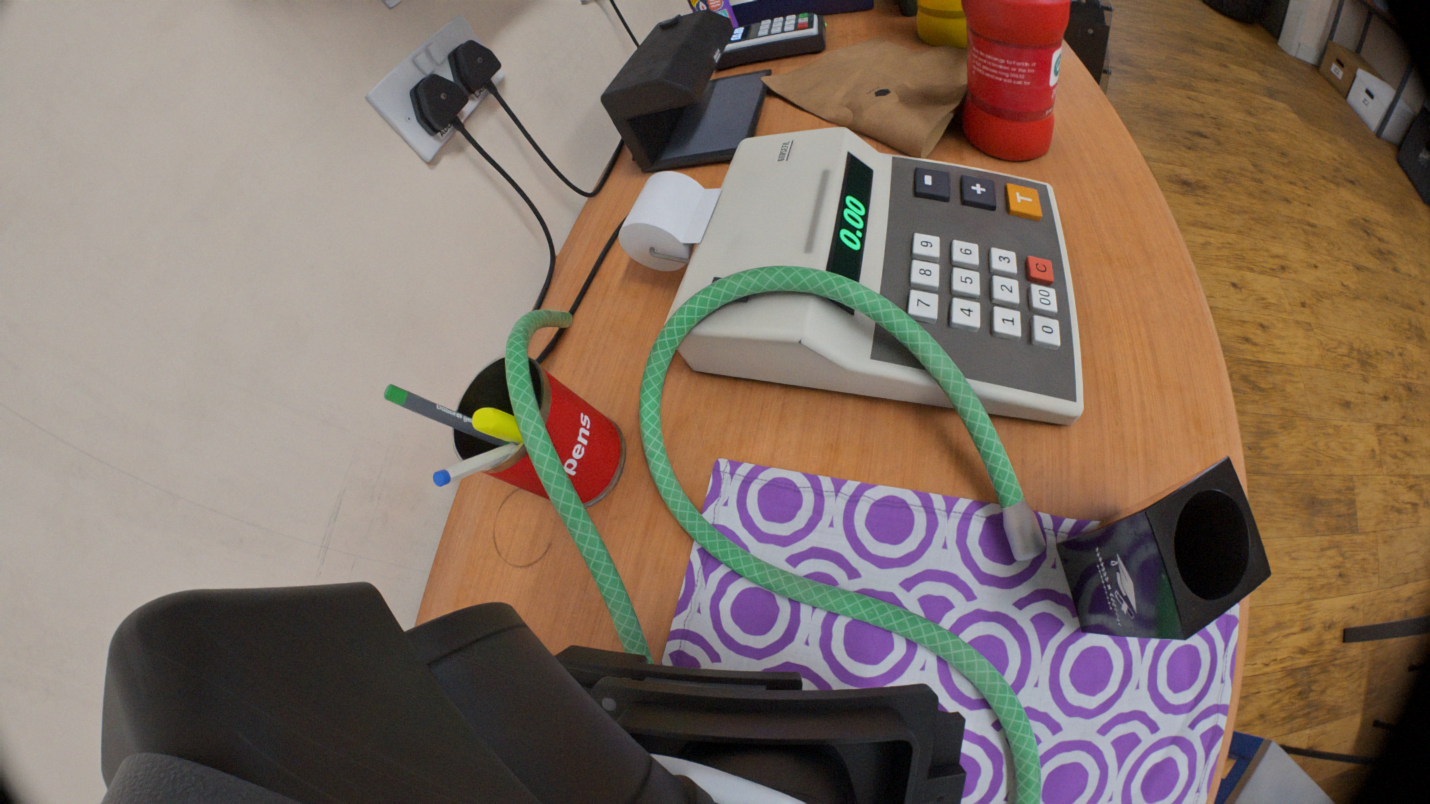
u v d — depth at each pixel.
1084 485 0.193
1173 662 0.120
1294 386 0.485
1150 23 1.186
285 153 0.222
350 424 0.300
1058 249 0.234
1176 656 0.120
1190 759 0.083
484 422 0.224
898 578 0.218
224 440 0.205
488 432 0.227
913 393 0.242
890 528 0.233
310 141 0.238
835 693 0.107
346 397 0.296
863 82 0.403
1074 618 0.164
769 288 0.241
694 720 0.100
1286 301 0.553
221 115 0.170
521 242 0.456
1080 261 0.248
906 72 0.388
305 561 0.257
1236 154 0.763
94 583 0.102
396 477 0.339
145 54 0.103
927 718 0.096
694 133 0.477
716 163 0.452
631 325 0.385
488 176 0.403
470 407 0.283
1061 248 0.234
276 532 0.237
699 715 0.104
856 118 0.387
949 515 0.222
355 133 0.270
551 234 0.496
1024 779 0.126
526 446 0.224
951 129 0.353
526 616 0.293
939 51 0.380
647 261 0.345
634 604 0.270
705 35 0.413
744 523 0.269
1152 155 0.951
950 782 0.097
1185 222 0.820
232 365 0.210
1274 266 0.600
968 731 0.161
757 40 0.511
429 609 0.328
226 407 0.207
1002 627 0.181
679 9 0.704
